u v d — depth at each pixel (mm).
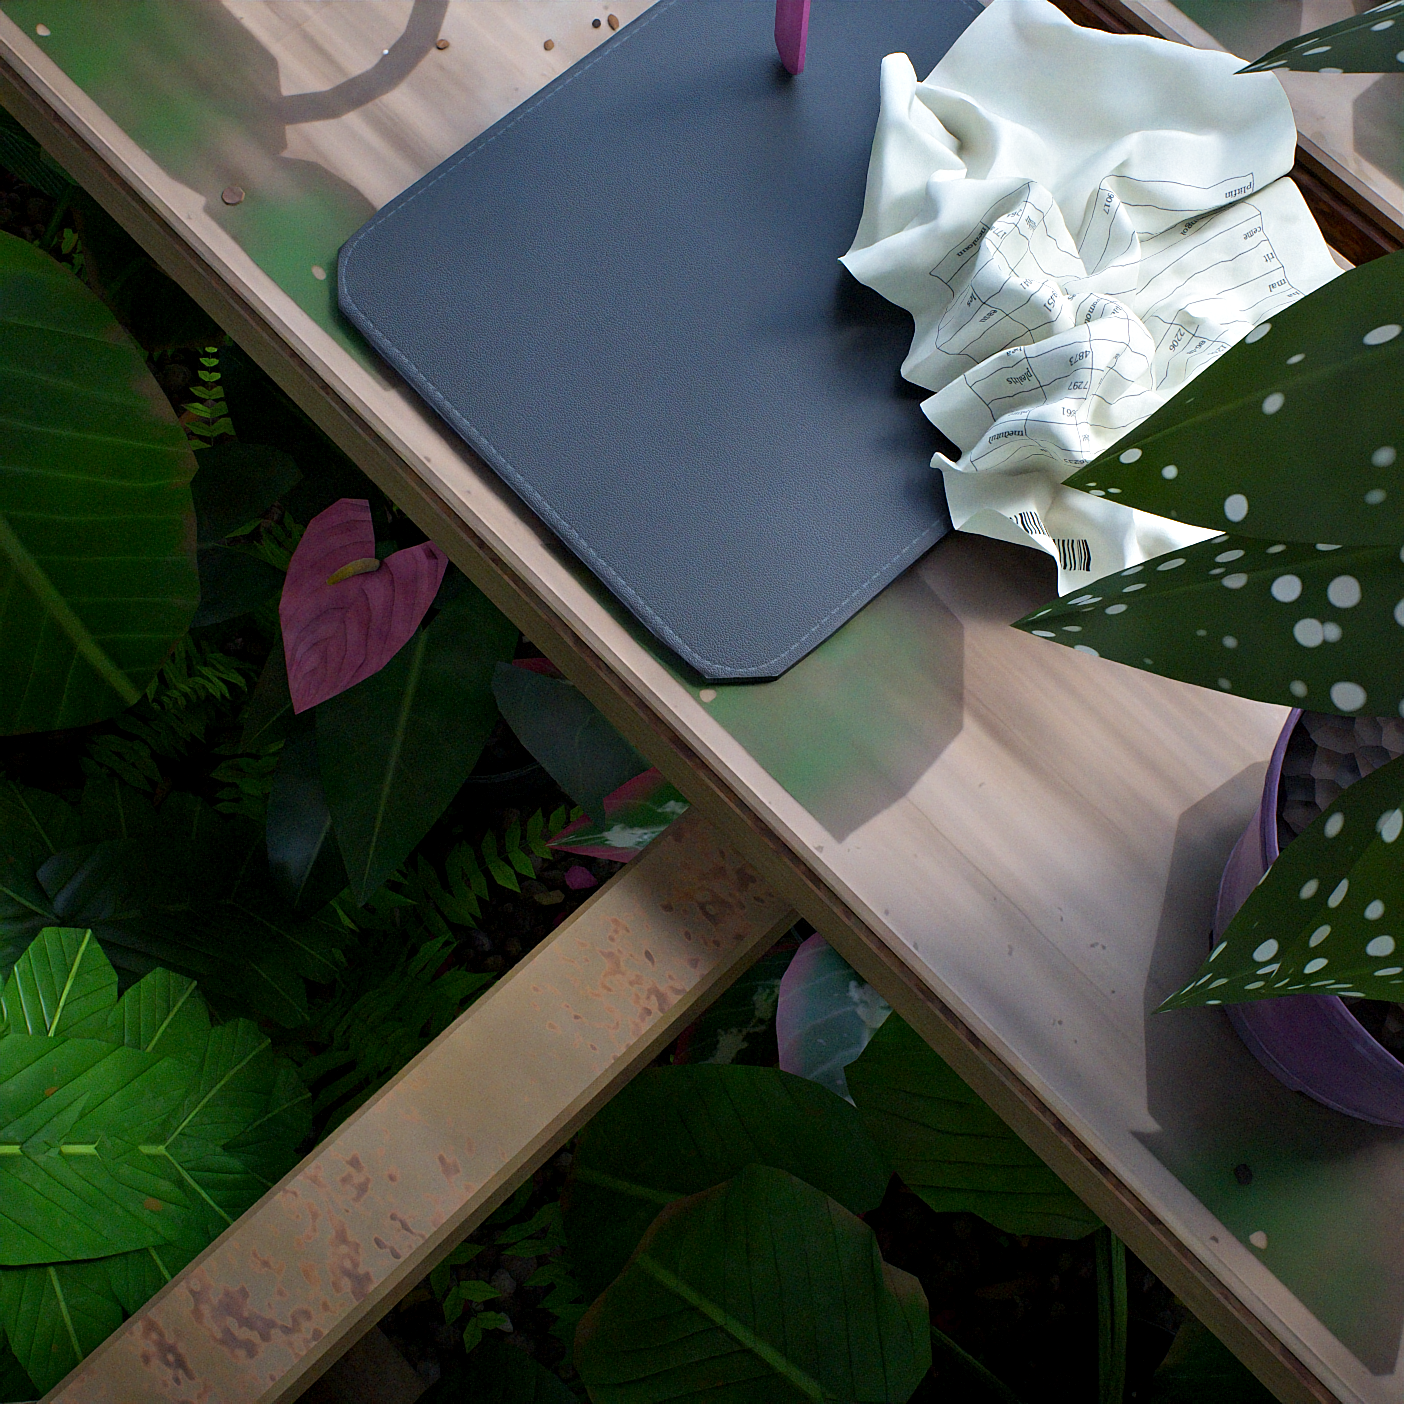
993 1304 1043
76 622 823
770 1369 651
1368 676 322
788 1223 672
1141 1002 497
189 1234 679
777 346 556
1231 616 341
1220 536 345
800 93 585
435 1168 527
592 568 531
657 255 566
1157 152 556
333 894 905
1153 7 603
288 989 888
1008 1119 527
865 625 531
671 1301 692
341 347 559
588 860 1130
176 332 1025
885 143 541
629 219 570
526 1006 543
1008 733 521
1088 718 523
